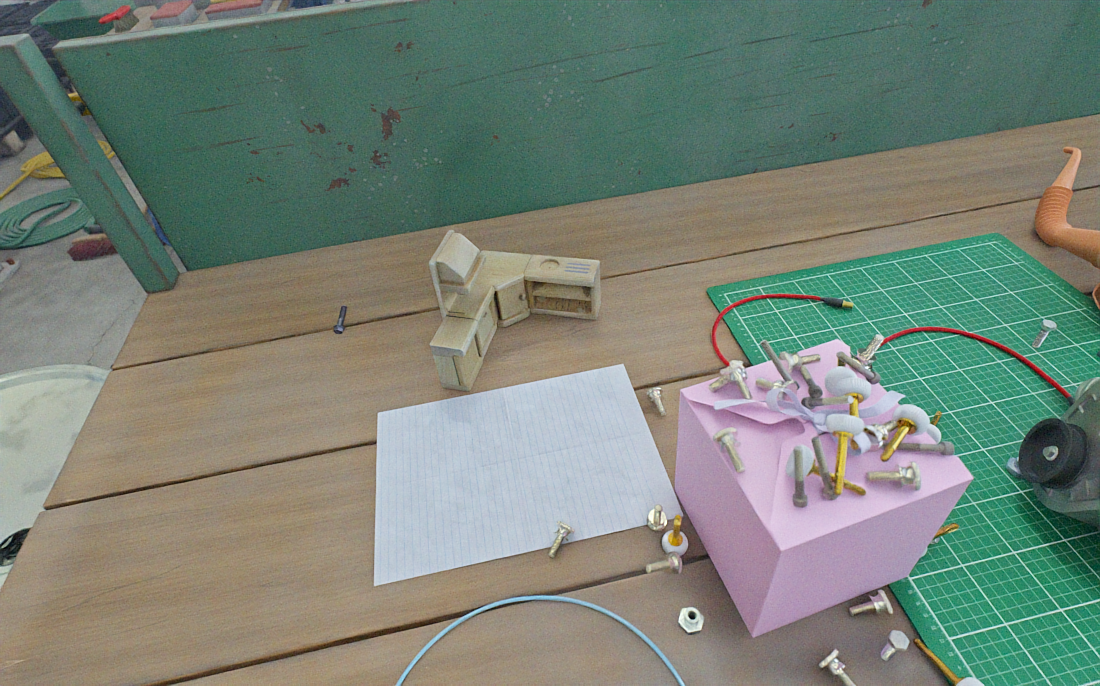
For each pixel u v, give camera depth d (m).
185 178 0.865
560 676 0.482
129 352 0.820
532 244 0.934
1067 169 0.853
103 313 2.324
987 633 0.476
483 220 0.997
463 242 0.694
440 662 0.497
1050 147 1.030
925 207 0.927
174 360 0.800
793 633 0.491
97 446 0.700
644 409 0.677
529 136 0.925
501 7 0.798
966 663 0.462
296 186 0.905
